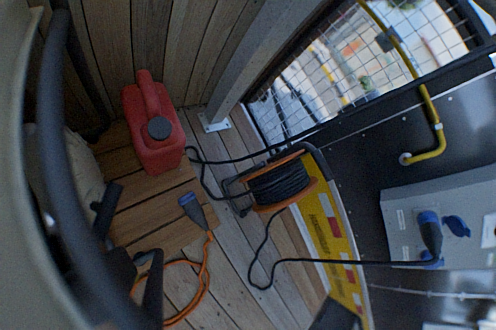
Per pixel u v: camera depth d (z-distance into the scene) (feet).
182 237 1.307
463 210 0.601
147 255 0.982
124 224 1.046
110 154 1.110
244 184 2.289
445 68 0.324
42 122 0.174
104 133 1.106
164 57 1.075
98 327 0.735
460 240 0.625
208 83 1.785
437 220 0.755
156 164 1.023
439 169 0.876
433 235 0.666
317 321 2.348
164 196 1.322
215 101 1.845
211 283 1.575
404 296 1.372
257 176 1.534
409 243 1.070
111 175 1.080
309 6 0.722
